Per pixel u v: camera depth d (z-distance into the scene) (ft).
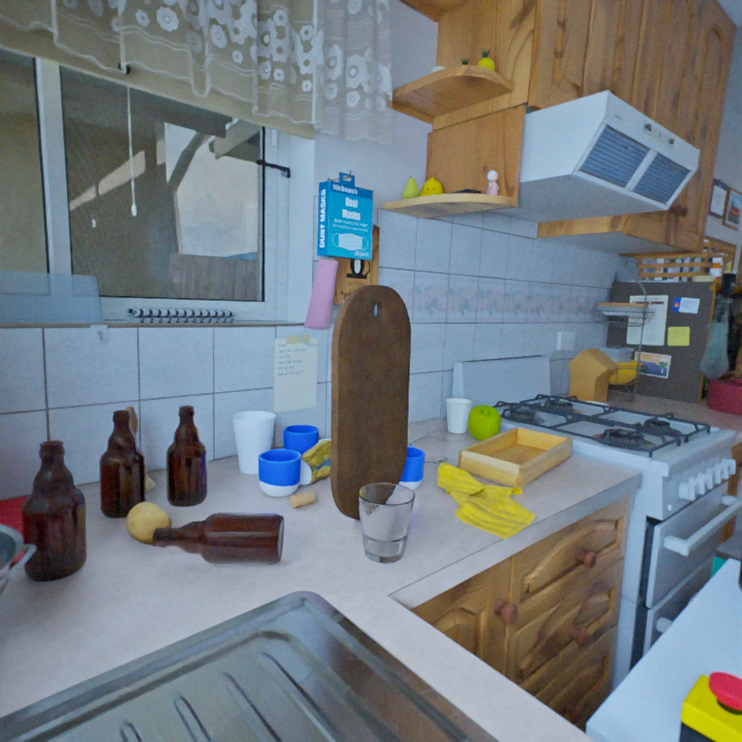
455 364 5.258
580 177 3.916
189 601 2.040
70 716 1.496
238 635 1.854
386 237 4.560
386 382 2.856
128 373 3.266
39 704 1.515
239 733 1.469
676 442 4.574
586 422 5.207
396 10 4.321
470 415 4.519
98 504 2.917
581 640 3.430
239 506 2.952
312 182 4.017
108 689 1.588
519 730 1.497
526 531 2.841
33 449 2.983
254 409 3.903
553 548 3.272
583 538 3.475
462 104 4.388
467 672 1.714
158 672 1.668
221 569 2.279
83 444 3.151
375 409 2.795
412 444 4.273
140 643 1.795
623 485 3.677
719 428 5.038
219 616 1.953
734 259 11.292
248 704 1.554
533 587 3.092
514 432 4.344
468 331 5.526
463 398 5.238
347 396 2.569
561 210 5.291
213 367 3.644
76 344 3.052
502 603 2.849
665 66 5.388
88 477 3.196
